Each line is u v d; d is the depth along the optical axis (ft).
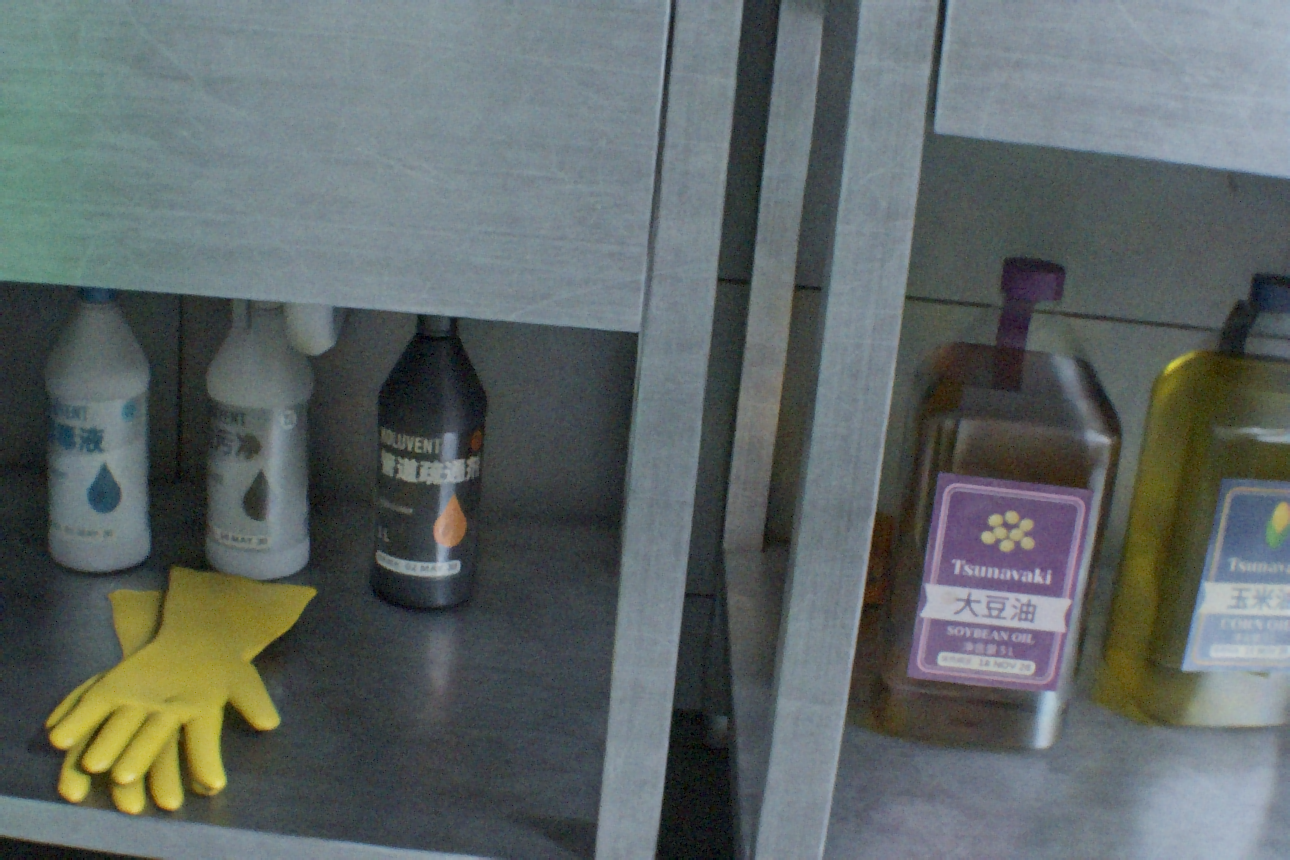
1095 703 4.336
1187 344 5.165
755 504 5.077
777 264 4.861
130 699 3.750
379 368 5.233
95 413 4.384
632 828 3.422
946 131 2.792
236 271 3.037
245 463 4.482
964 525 3.869
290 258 3.028
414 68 2.924
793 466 5.305
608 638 4.482
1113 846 3.668
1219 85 2.754
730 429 5.273
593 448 5.298
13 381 5.265
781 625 3.180
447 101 2.941
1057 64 2.752
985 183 5.029
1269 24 2.720
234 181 2.988
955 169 5.019
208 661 3.989
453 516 4.473
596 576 4.850
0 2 2.892
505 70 2.923
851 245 2.871
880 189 2.842
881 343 2.921
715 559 5.401
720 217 3.049
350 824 3.519
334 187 2.989
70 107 2.949
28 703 3.831
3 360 5.245
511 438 5.293
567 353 5.209
